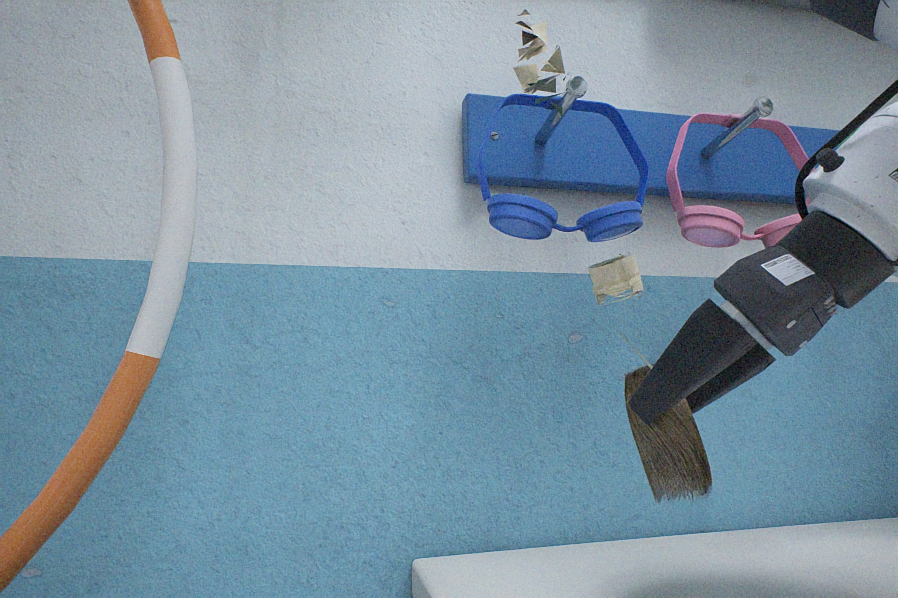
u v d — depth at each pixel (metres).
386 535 0.471
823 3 0.277
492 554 0.471
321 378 0.476
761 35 0.644
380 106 0.524
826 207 0.331
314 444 0.467
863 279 0.324
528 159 0.526
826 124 0.648
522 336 0.524
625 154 0.551
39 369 0.429
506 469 0.503
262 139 0.494
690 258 0.580
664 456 0.363
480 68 0.555
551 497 0.509
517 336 0.523
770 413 0.575
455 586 0.399
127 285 0.452
